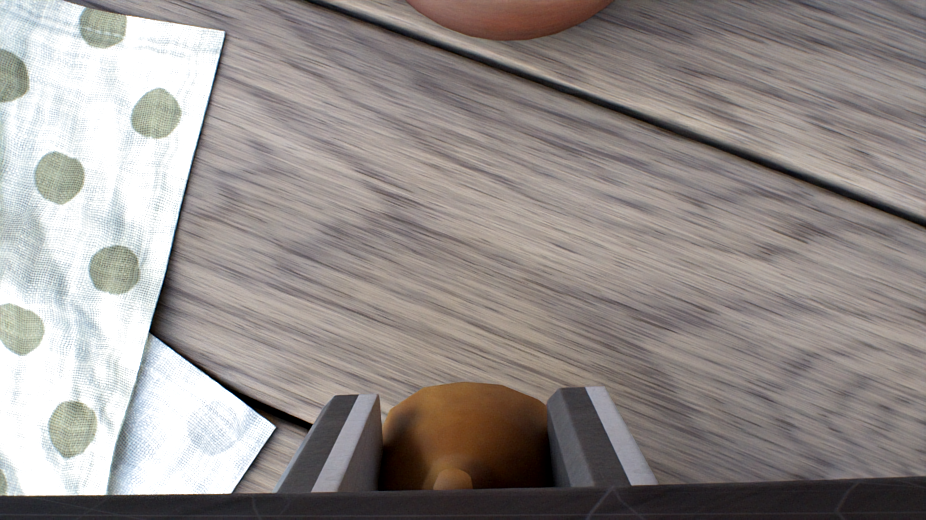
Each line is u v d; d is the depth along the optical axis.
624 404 0.207
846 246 0.205
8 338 0.218
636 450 0.097
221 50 0.225
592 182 0.212
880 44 0.208
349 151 0.219
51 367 0.219
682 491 0.061
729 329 0.206
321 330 0.215
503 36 0.211
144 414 0.216
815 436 0.201
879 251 0.204
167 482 0.214
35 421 0.216
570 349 0.209
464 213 0.214
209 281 0.219
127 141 0.223
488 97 0.216
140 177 0.222
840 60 0.209
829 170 0.207
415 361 0.212
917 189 0.204
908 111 0.206
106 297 0.215
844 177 0.207
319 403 0.214
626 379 0.207
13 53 0.221
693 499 0.060
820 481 0.061
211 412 0.214
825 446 0.201
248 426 0.213
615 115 0.213
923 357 0.201
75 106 0.225
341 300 0.216
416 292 0.214
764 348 0.204
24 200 0.222
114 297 0.215
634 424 0.206
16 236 0.217
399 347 0.213
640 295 0.208
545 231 0.212
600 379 0.208
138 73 0.225
